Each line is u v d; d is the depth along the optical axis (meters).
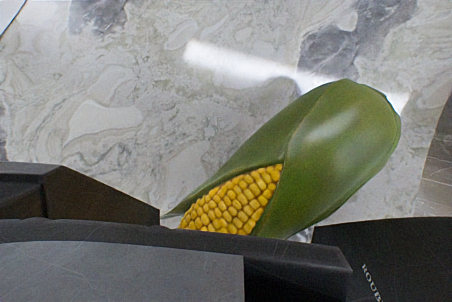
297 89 0.182
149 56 0.198
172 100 0.188
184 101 0.187
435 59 0.178
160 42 0.200
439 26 0.183
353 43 0.186
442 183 0.164
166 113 0.186
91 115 0.190
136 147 0.182
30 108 0.194
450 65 0.177
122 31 0.205
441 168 0.166
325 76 0.182
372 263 0.085
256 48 0.192
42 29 0.208
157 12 0.206
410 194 0.160
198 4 0.205
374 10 0.190
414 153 0.166
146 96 0.190
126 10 0.208
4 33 0.208
